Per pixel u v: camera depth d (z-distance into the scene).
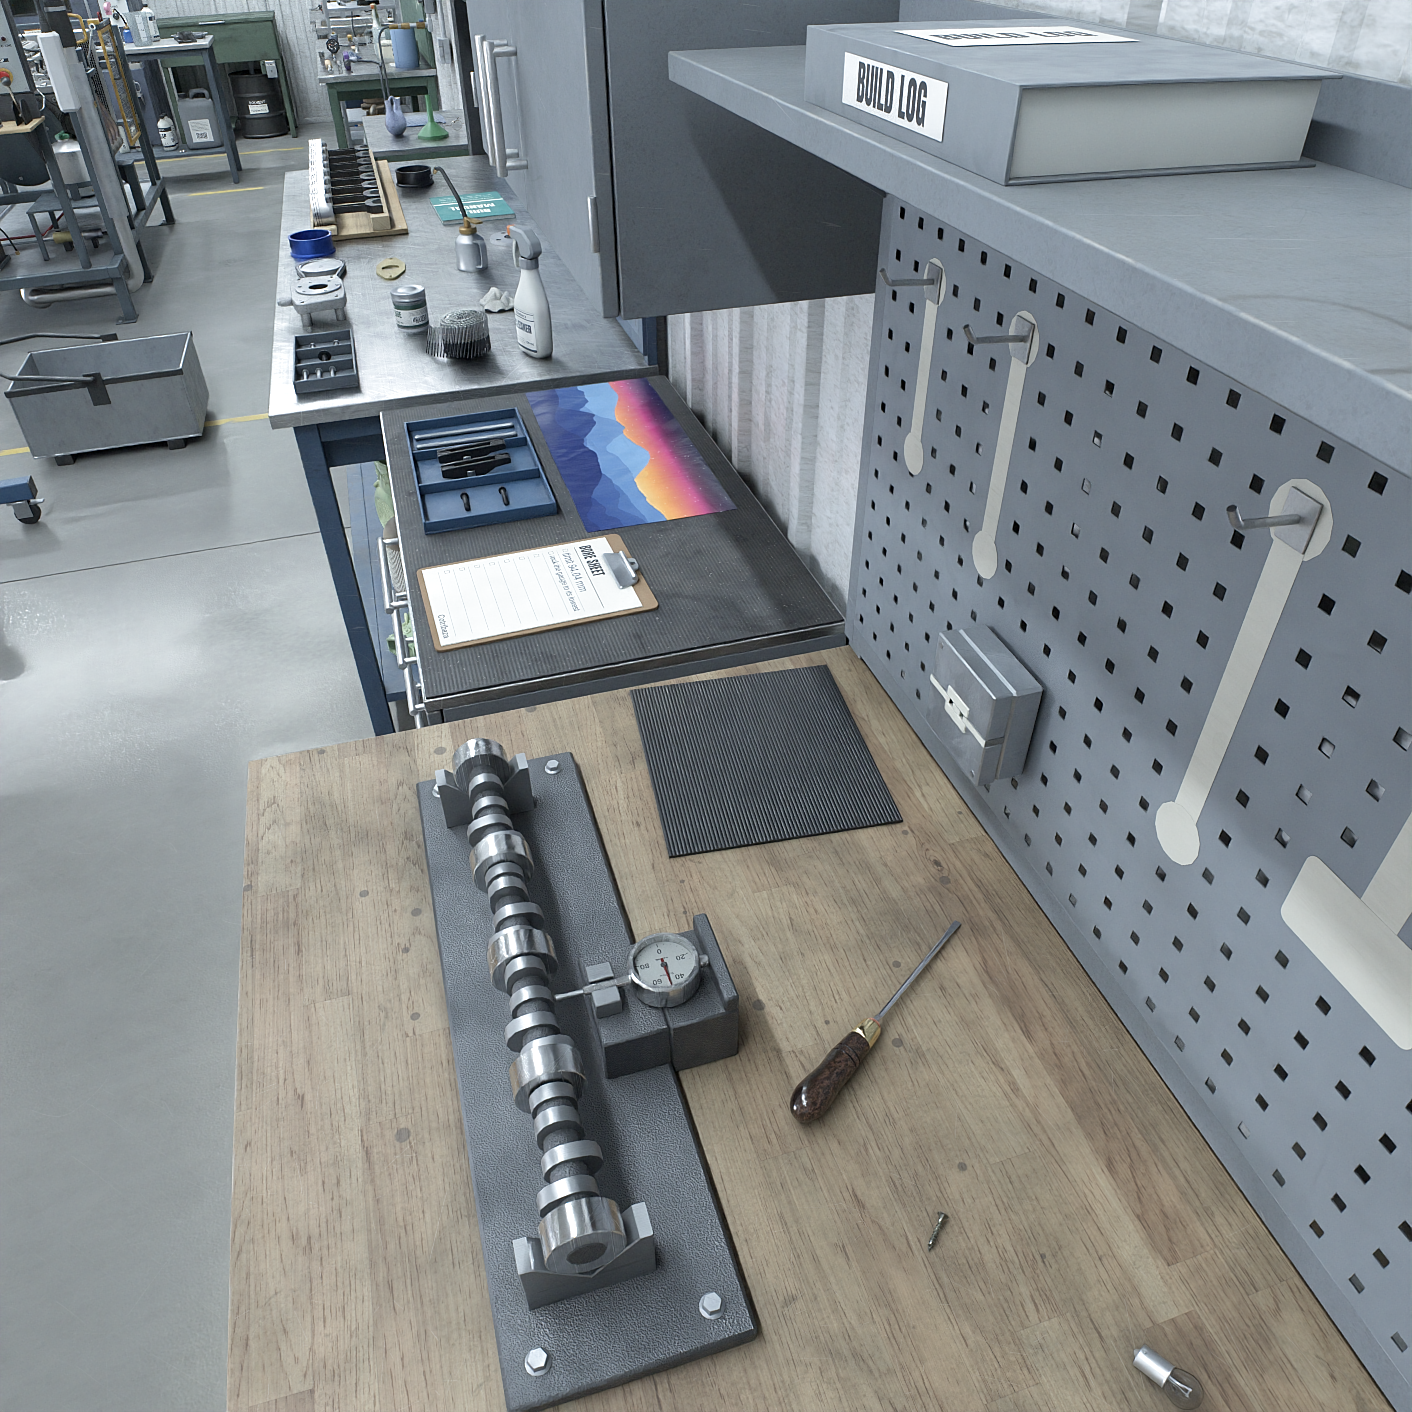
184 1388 1.450
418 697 1.848
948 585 1.014
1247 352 0.335
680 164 0.960
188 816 2.360
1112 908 0.846
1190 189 0.467
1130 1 0.670
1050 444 0.805
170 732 2.593
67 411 3.684
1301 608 0.597
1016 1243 0.742
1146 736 0.761
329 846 1.055
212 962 2.041
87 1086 1.827
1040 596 0.861
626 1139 0.792
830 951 0.948
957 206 0.484
